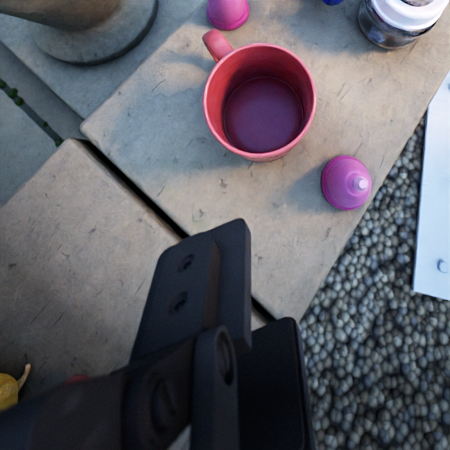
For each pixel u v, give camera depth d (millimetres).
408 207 740
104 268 294
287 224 314
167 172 324
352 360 638
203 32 378
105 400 58
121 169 324
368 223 724
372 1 334
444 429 611
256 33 381
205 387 75
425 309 674
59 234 301
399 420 611
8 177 802
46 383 265
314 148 340
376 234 717
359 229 719
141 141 333
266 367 125
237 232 122
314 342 645
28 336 274
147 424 61
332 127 348
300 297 294
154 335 91
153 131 337
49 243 298
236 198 319
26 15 602
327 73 369
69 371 268
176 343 86
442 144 782
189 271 106
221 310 99
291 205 320
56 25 695
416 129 803
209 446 67
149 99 348
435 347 653
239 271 108
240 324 93
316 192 325
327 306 667
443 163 766
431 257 697
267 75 357
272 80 359
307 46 379
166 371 71
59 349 273
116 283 291
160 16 870
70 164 322
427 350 651
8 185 796
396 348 649
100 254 297
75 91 789
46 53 817
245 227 123
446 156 772
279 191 324
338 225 316
